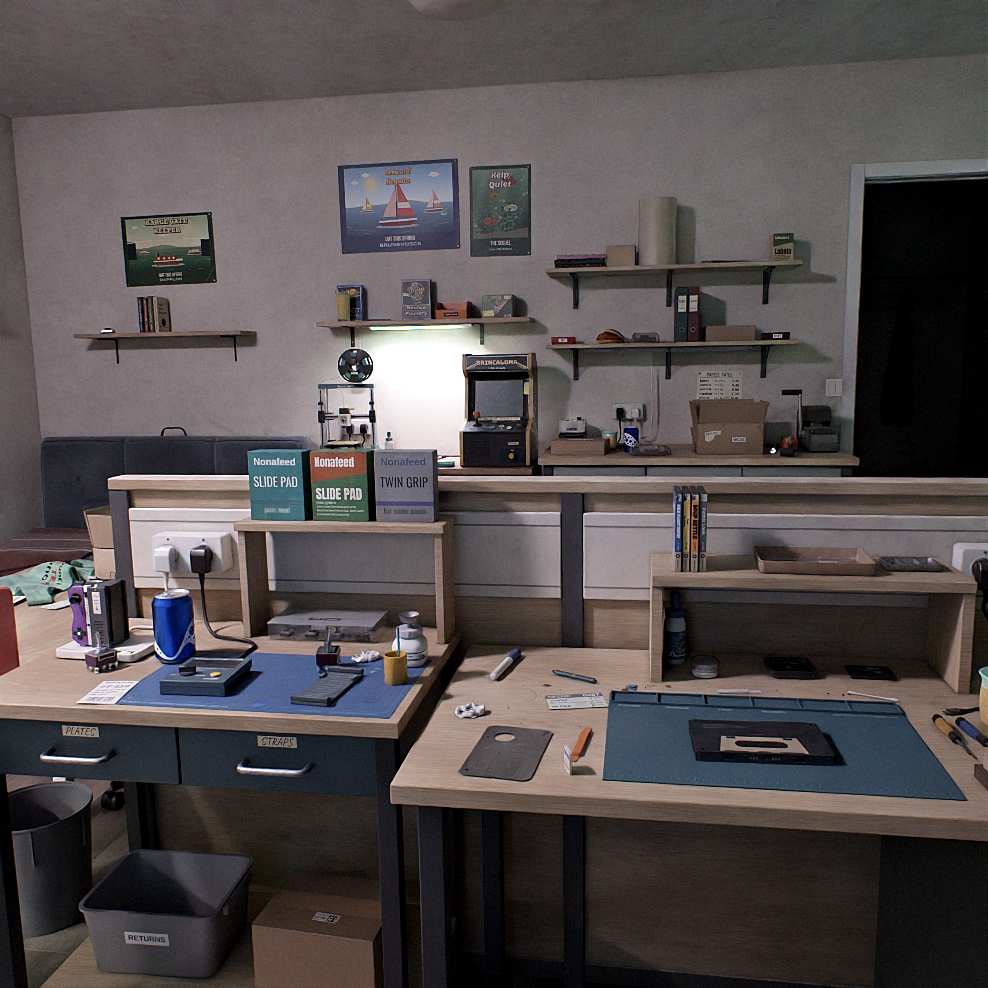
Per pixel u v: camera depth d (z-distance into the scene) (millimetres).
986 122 3901
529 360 4015
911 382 6021
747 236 4126
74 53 3668
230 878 1708
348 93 4279
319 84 4133
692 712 1330
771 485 1551
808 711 1326
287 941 1500
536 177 4233
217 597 1762
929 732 1251
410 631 1457
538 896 1752
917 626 1560
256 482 1613
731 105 4051
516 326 4354
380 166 4337
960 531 1513
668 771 1142
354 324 4285
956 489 1504
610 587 1622
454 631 1654
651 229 3987
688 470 3729
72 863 2047
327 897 1583
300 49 3667
